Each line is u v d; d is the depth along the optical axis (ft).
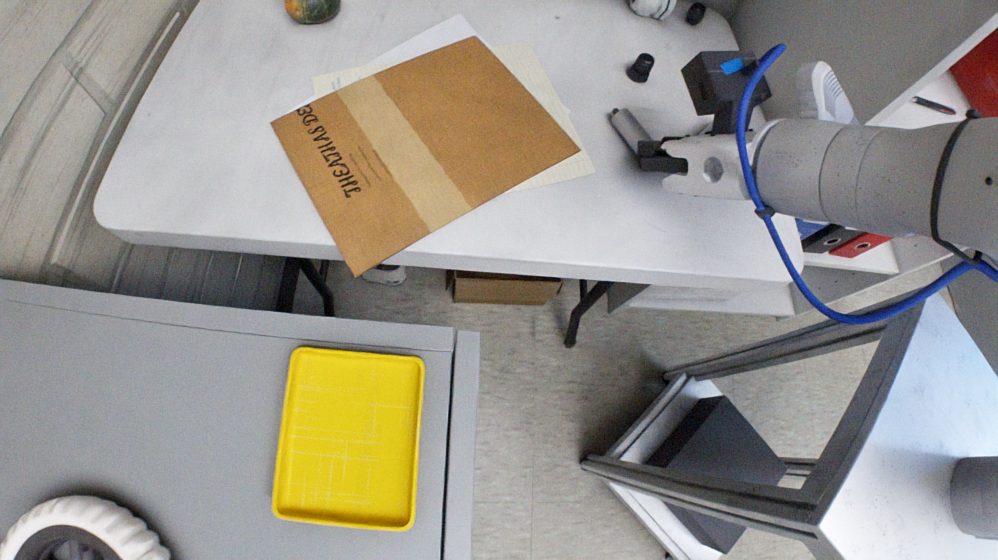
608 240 1.384
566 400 3.479
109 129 1.306
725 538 2.437
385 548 0.764
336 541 0.756
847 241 2.391
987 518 0.893
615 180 1.478
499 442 3.292
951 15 0.861
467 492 0.832
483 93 1.534
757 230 1.487
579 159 1.489
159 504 0.721
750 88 0.851
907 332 1.304
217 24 1.560
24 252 0.977
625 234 1.401
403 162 1.382
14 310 0.803
